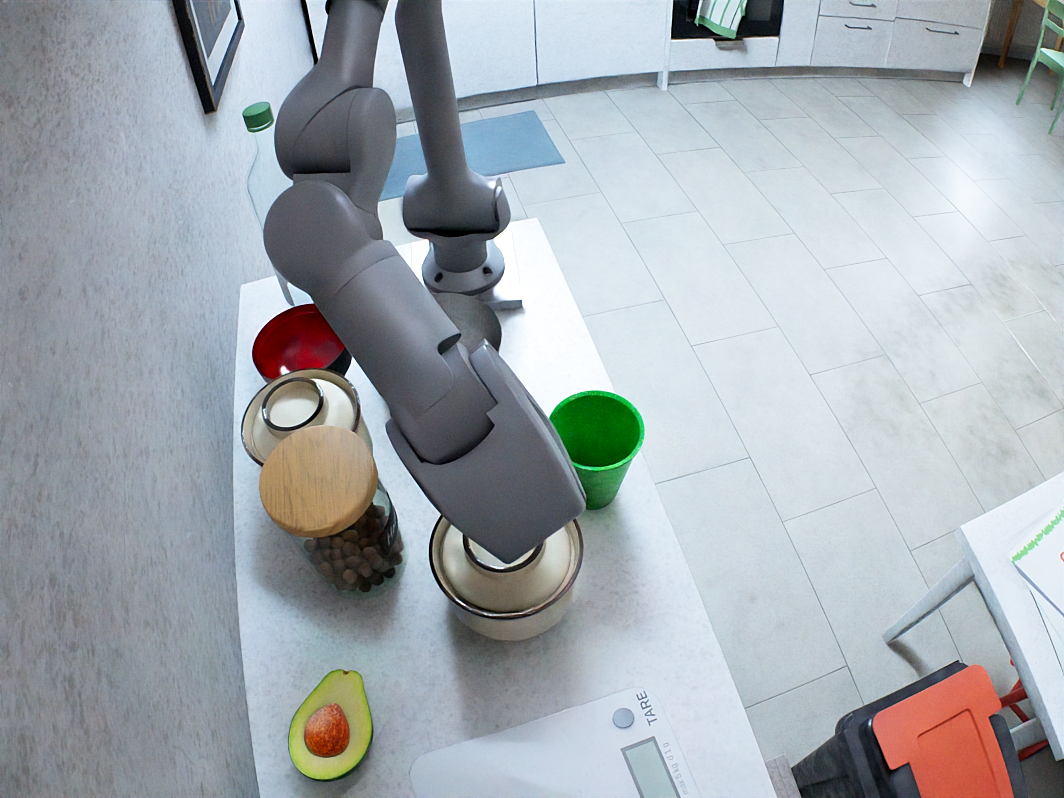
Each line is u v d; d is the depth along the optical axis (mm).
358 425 622
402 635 575
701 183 2434
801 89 2991
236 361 791
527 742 495
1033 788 1035
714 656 550
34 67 337
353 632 577
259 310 845
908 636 1340
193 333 655
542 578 511
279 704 531
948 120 2885
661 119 2753
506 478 396
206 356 686
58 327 368
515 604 504
